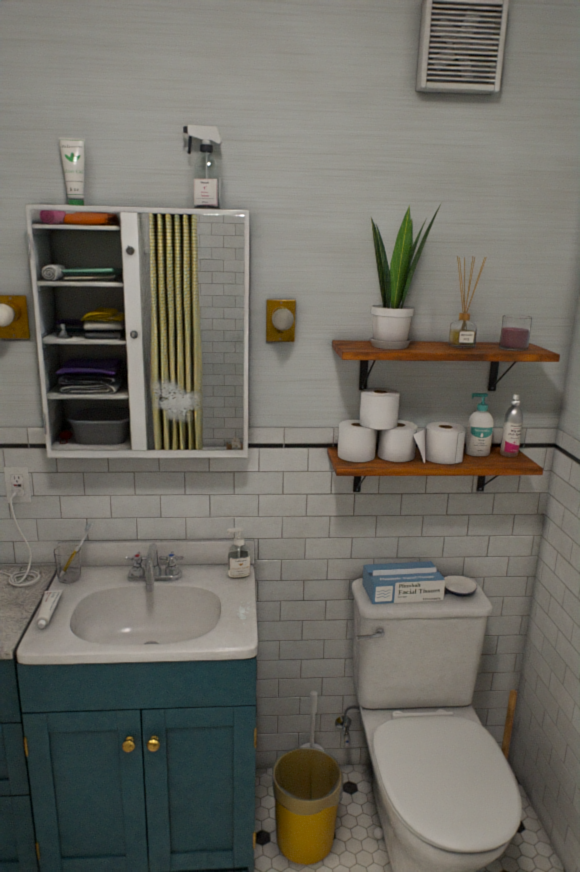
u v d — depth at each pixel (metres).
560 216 1.874
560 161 1.829
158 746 1.710
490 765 1.824
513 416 1.932
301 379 1.957
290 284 1.872
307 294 1.884
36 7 1.627
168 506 2.040
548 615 2.119
